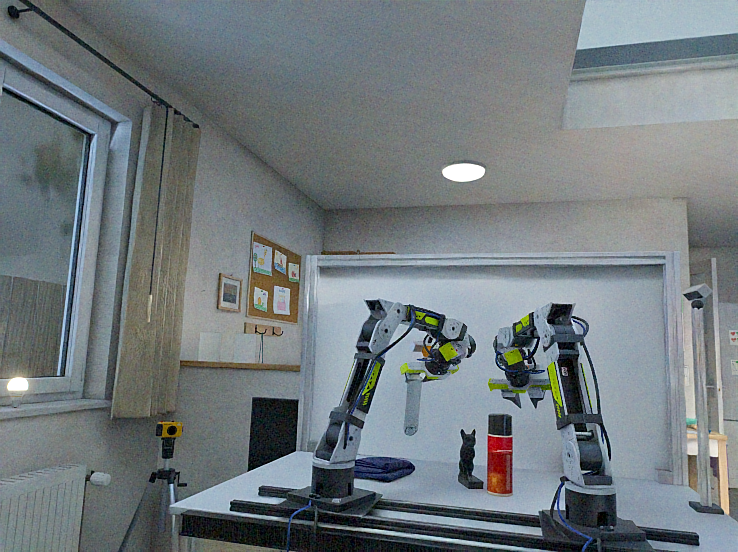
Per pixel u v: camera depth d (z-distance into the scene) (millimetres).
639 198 4422
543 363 1748
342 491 1147
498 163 3749
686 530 1144
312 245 4825
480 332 1812
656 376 1659
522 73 2556
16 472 1953
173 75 2700
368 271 1942
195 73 2672
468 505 1274
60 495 1990
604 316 1721
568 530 988
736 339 5355
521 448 1730
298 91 2817
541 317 1240
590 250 4468
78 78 2227
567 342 1178
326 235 5095
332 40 2344
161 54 2509
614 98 3114
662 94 3049
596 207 4502
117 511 2453
